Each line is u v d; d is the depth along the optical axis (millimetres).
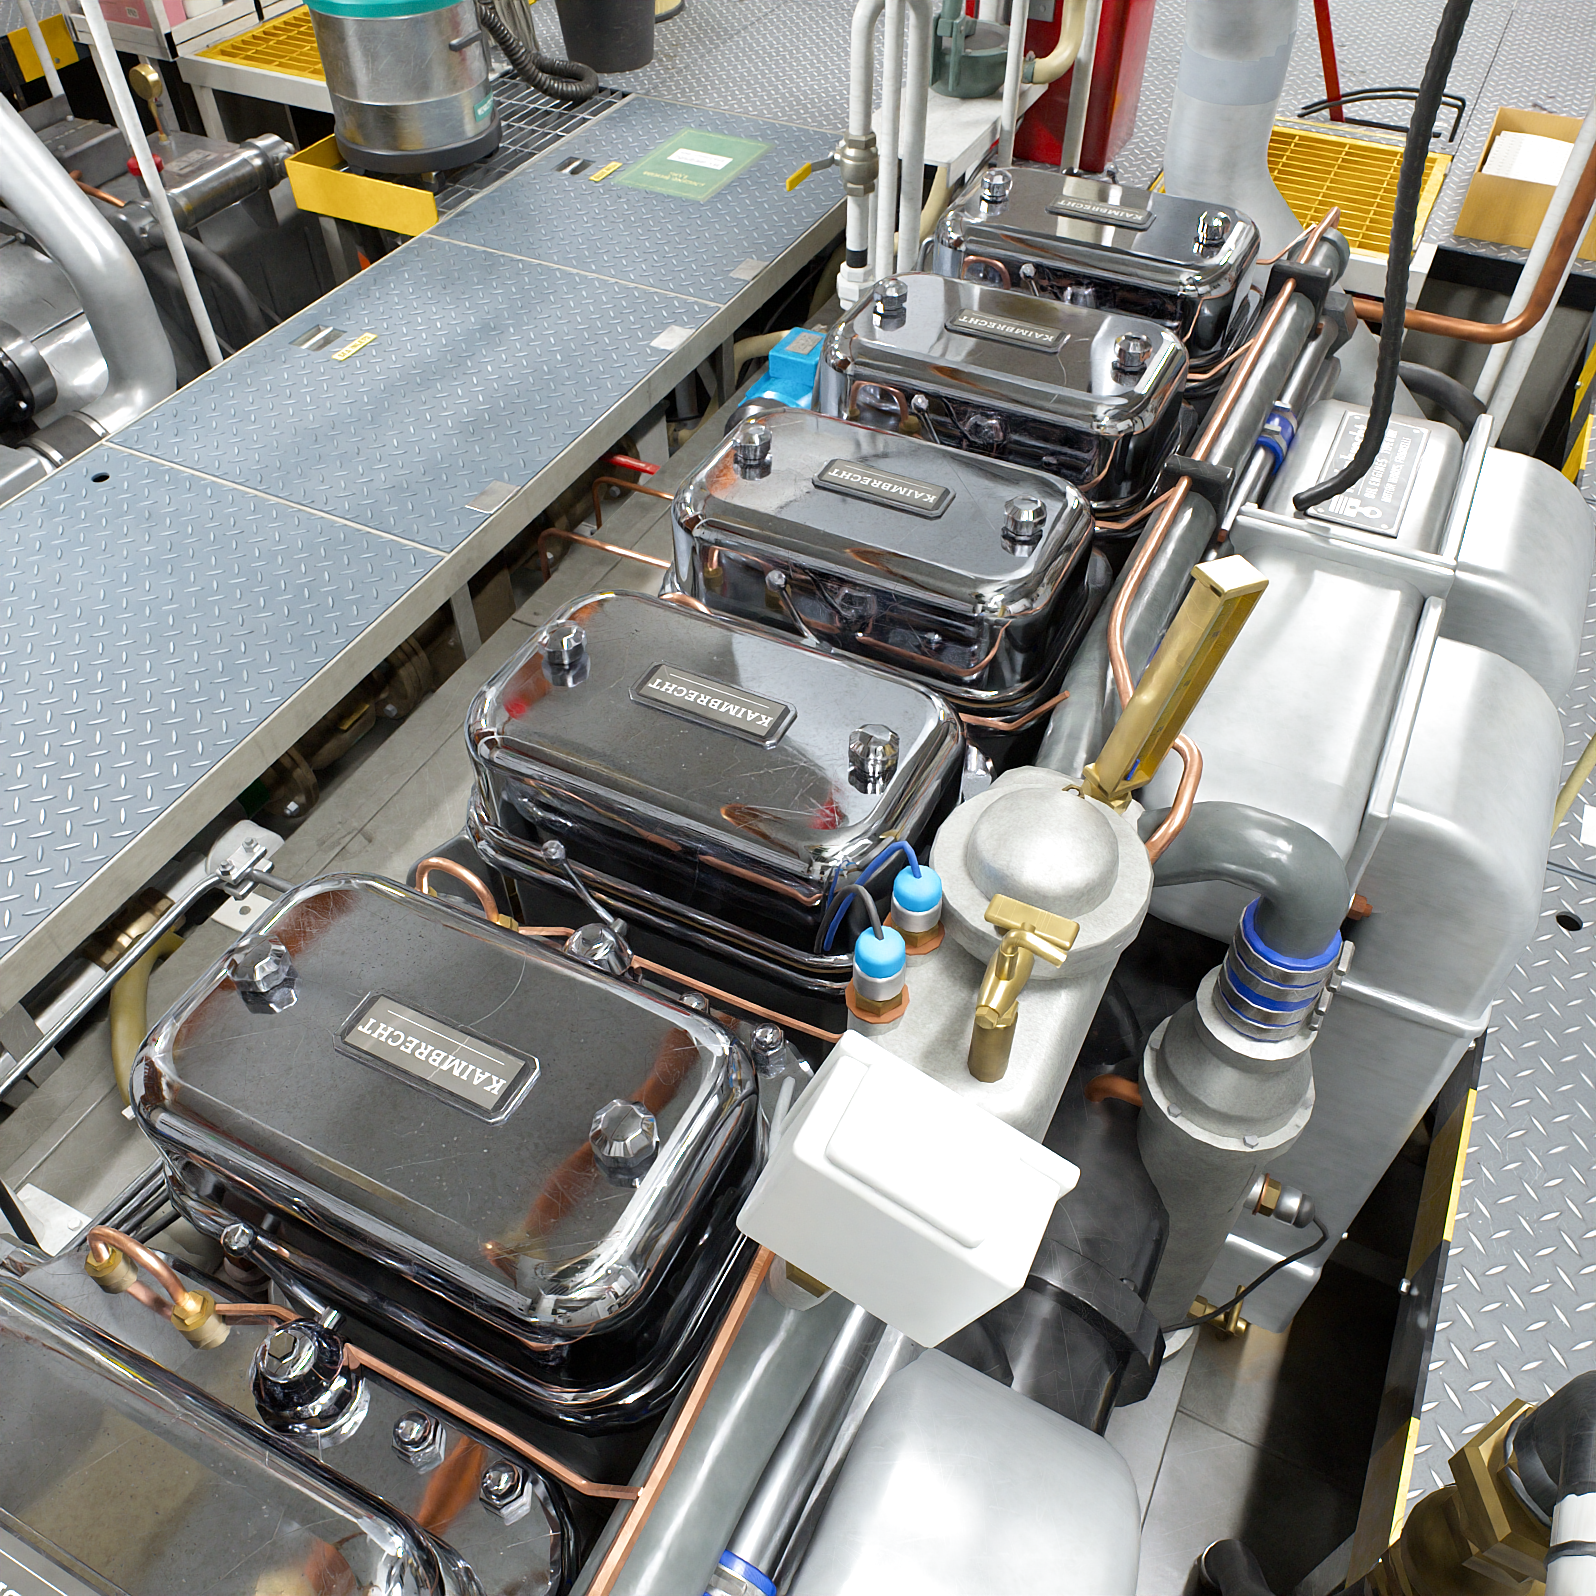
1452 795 867
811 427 1000
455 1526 575
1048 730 826
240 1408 609
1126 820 740
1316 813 837
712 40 3086
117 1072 1327
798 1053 737
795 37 3099
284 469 1899
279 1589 480
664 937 816
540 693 801
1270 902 717
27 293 2417
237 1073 624
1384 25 3142
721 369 2329
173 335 2644
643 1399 616
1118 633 863
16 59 2986
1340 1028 1010
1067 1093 943
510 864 846
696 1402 546
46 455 2211
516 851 832
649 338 2150
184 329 2688
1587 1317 1071
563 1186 585
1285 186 2543
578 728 781
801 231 2412
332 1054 631
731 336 2271
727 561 941
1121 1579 580
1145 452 1051
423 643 2027
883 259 1917
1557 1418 542
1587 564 1105
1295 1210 911
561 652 807
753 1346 567
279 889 835
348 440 1950
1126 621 900
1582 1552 482
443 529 1801
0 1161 1332
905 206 2100
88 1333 551
